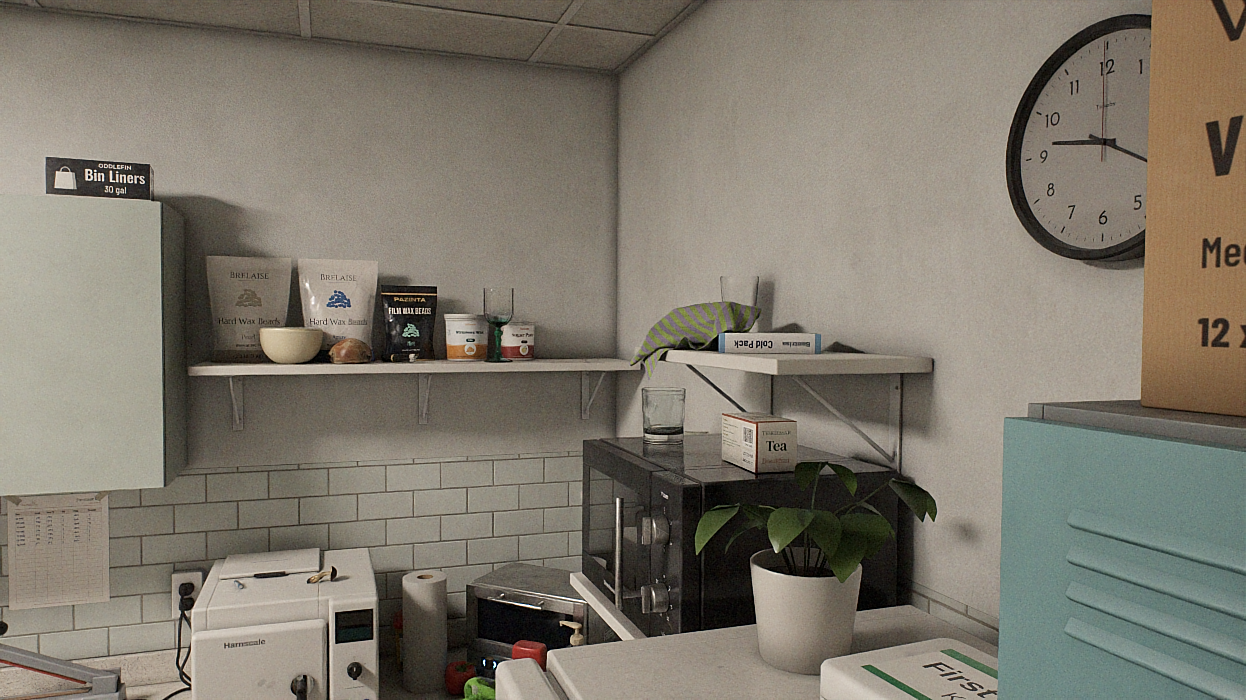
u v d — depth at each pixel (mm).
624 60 2379
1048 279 1014
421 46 2270
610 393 2528
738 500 1149
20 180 2013
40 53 2018
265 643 1754
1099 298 947
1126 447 421
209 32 2136
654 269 2234
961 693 724
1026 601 482
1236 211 435
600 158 2492
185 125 2126
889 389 1302
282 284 2147
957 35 1158
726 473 1201
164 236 1857
